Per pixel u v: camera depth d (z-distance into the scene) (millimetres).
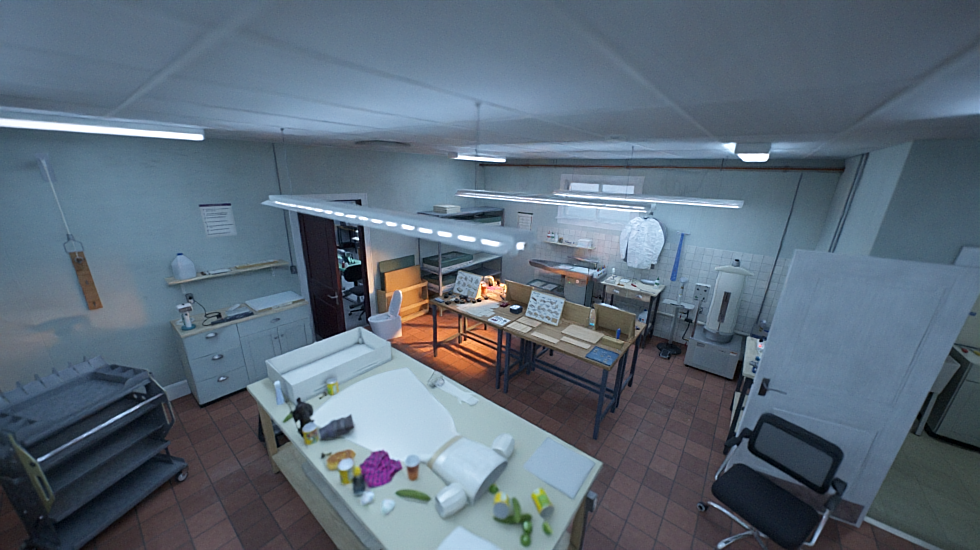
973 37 616
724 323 4365
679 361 4728
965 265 1991
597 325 3770
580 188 5822
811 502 2609
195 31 698
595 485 2797
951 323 2014
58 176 2761
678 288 5098
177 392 3674
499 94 1178
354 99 1339
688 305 4783
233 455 2981
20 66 1005
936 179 1996
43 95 1454
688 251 4904
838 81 908
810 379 2410
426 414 2319
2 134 2521
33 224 2715
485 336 5278
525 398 3852
